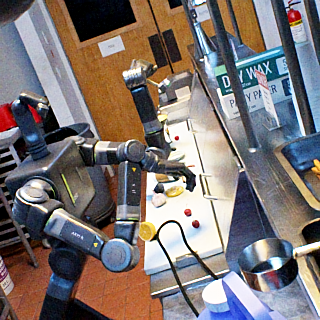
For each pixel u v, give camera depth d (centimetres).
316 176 102.3
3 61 506.6
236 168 135.6
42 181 157.2
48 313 184.6
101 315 211.4
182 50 487.4
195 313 127.3
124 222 142.4
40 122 445.7
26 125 165.9
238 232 133.8
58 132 426.0
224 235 144.2
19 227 379.7
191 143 238.7
